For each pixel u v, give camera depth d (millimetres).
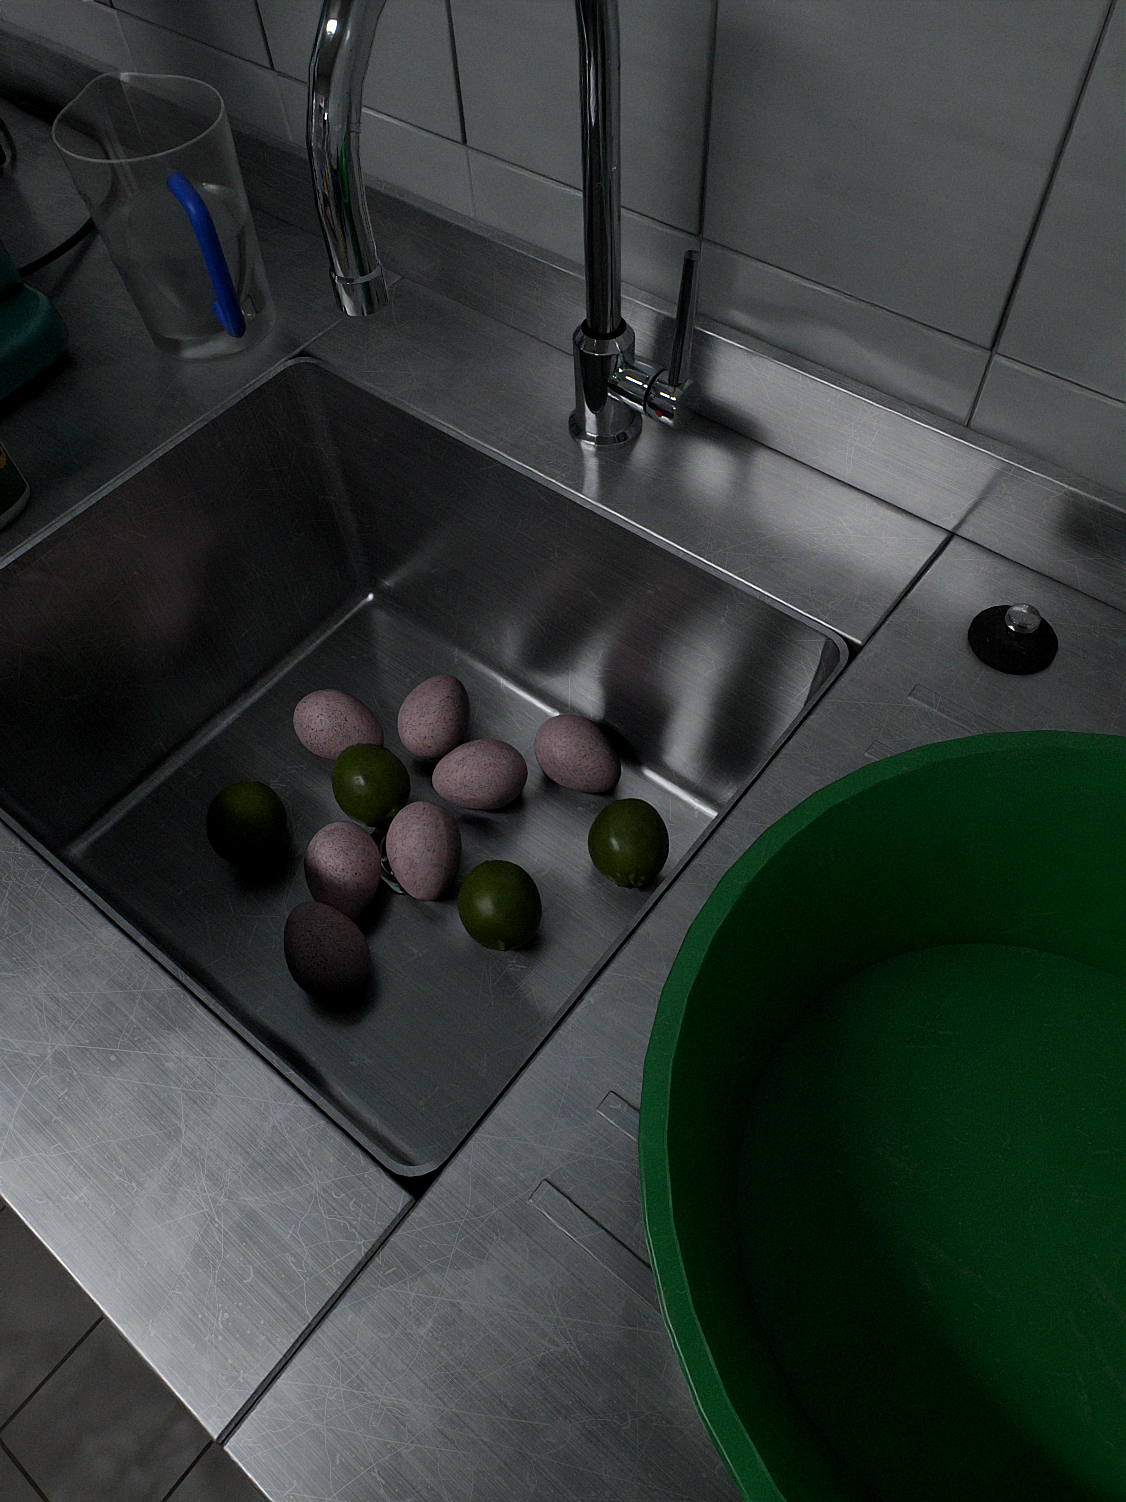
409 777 864
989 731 596
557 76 657
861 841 452
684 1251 341
